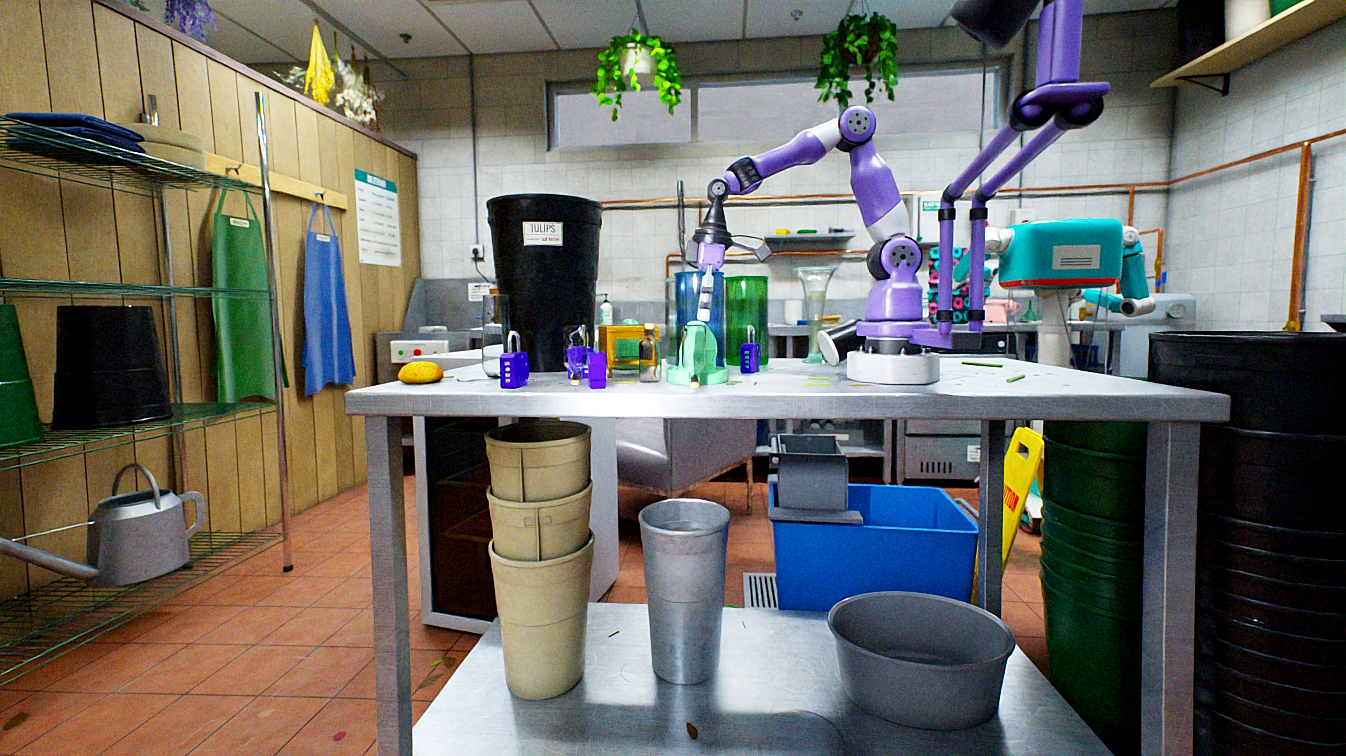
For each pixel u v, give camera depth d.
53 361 1.772
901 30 3.420
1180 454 0.779
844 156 3.496
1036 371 1.043
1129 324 2.988
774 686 1.131
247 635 1.696
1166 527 0.788
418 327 3.732
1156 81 3.089
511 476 1.055
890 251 0.897
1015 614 1.748
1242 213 2.886
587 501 1.129
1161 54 3.298
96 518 1.694
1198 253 3.134
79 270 1.841
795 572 1.510
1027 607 1.789
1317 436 0.771
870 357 0.898
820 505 1.532
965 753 0.964
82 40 1.868
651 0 3.072
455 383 0.962
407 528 2.504
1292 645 0.798
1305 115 2.600
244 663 1.562
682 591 1.110
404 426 3.608
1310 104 2.580
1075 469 1.151
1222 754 0.857
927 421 2.944
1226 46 2.686
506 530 1.068
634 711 1.065
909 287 0.891
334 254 2.908
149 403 1.709
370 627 1.717
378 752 0.928
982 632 1.150
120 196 1.960
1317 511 0.785
